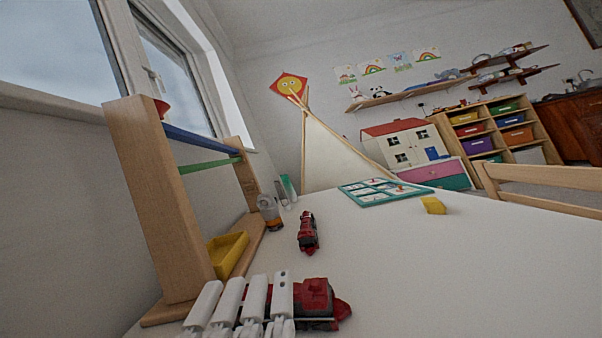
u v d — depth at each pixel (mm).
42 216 155
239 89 1523
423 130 1380
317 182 867
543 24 1639
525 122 1194
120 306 181
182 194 190
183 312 162
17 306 127
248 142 1131
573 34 1622
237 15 1287
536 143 1243
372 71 1665
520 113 1260
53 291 144
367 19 1614
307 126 1058
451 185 1179
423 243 192
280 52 1705
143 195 183
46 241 152
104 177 216
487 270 140
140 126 188
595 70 1590
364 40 1692
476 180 1181
